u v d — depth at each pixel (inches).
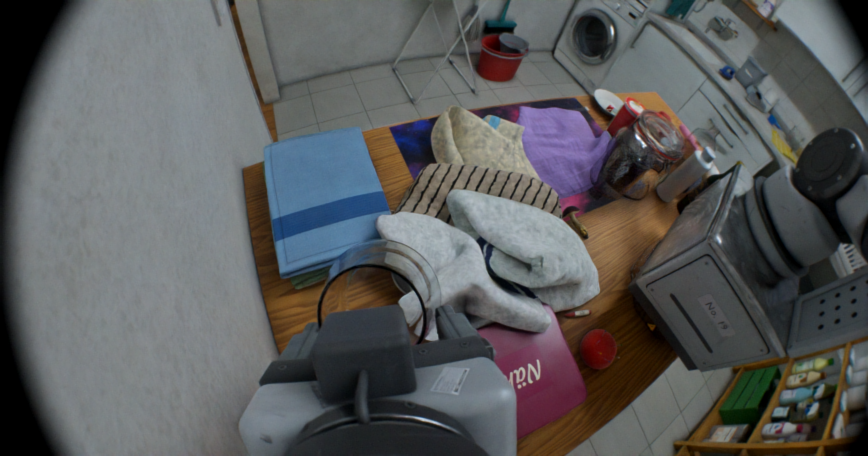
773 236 10.62
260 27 48.30
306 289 16.28
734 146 52.78
